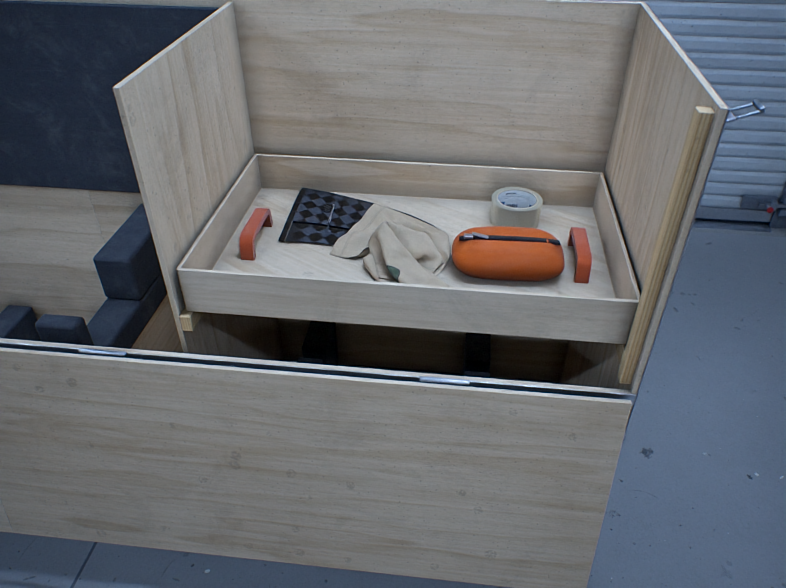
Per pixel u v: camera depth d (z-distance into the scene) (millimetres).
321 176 1366
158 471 1174
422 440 1069
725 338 2063
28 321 1708
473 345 1543
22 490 1241
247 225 1187
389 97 1268
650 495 1590
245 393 1062
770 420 1787
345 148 1344
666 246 854
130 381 1077
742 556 1461
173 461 1157
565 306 975
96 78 1300
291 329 1667
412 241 1166
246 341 1411
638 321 933
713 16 2183
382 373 1039
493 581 1218
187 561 1445
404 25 1183
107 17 1223
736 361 1977
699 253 2456
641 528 1517
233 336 1325
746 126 2391
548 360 1632
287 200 1357
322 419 1071
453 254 1134
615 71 1190
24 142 1408
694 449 1705
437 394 1019
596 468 1056
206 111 1108
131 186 1445
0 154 1433
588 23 1146
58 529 1286
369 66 1236
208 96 1112
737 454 1692
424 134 1306
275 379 1041
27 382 1103
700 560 1453
